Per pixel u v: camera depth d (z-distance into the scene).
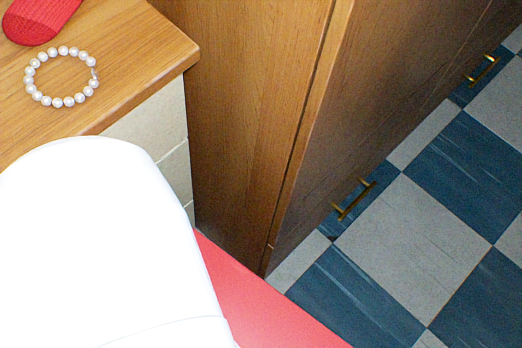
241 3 0.568
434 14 0.705
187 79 0.800
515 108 1.611
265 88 0.647
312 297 1.313
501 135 1.565
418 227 1.417
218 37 0.650
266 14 0.548
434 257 1.383
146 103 0.569
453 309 1.327
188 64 0.551
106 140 0.289
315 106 0.596
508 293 1.356
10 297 0.233
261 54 0.604
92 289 0.238
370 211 1.427
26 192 0.262
